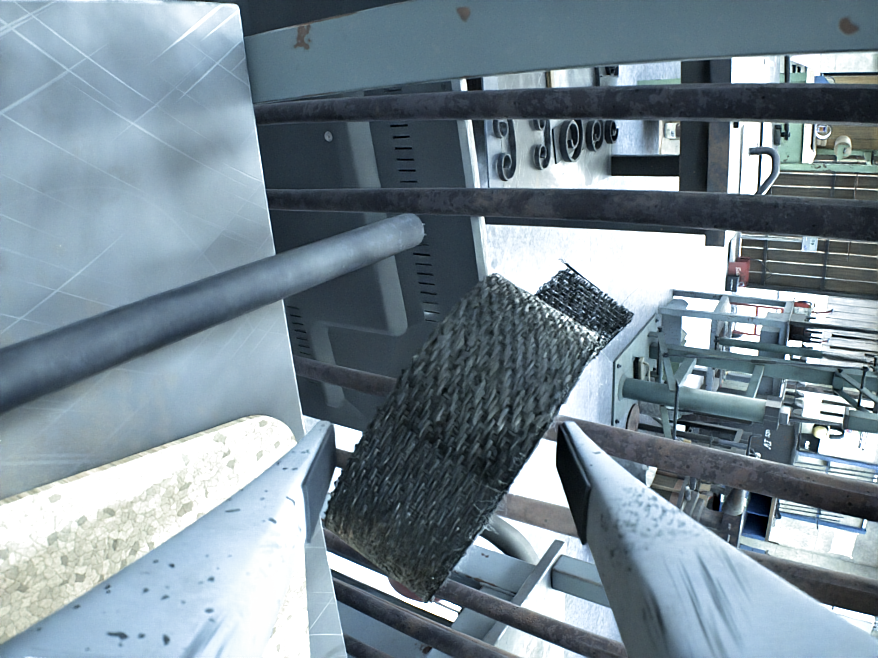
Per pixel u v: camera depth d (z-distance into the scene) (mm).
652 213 218
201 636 86
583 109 224
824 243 6538
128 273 201
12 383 111
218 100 221
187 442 223
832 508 219
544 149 1930
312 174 965
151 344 136
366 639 586
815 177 6379
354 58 204
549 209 240
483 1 173
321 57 211
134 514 208
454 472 144
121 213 196
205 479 232
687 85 204
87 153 184
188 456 224
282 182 1009
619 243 3384
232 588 97
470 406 146
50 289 180
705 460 243
